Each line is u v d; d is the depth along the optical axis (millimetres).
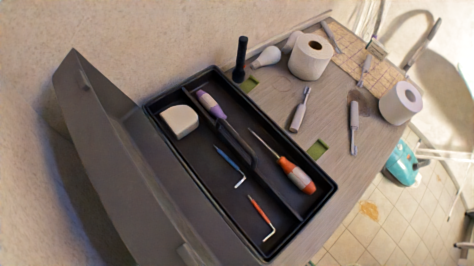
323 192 424
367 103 638
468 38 802
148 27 384
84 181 388
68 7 253
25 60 250
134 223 171
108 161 192
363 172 521
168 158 393
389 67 735
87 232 267
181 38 462
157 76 497
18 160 191
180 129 437
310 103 618
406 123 613
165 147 402
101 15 304
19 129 229
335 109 615
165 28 413
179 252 149
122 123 424
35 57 263
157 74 492
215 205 362
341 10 948
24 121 258
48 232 175
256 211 399
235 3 488
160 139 410
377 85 677
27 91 286
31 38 236
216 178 426
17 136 215
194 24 456
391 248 1184
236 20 537
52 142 338
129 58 406
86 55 335
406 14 1232
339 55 733
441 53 1139
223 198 407
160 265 157
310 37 621
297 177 411
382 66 731
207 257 302
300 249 424
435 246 1145
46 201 211
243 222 387
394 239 1215
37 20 225
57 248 171
